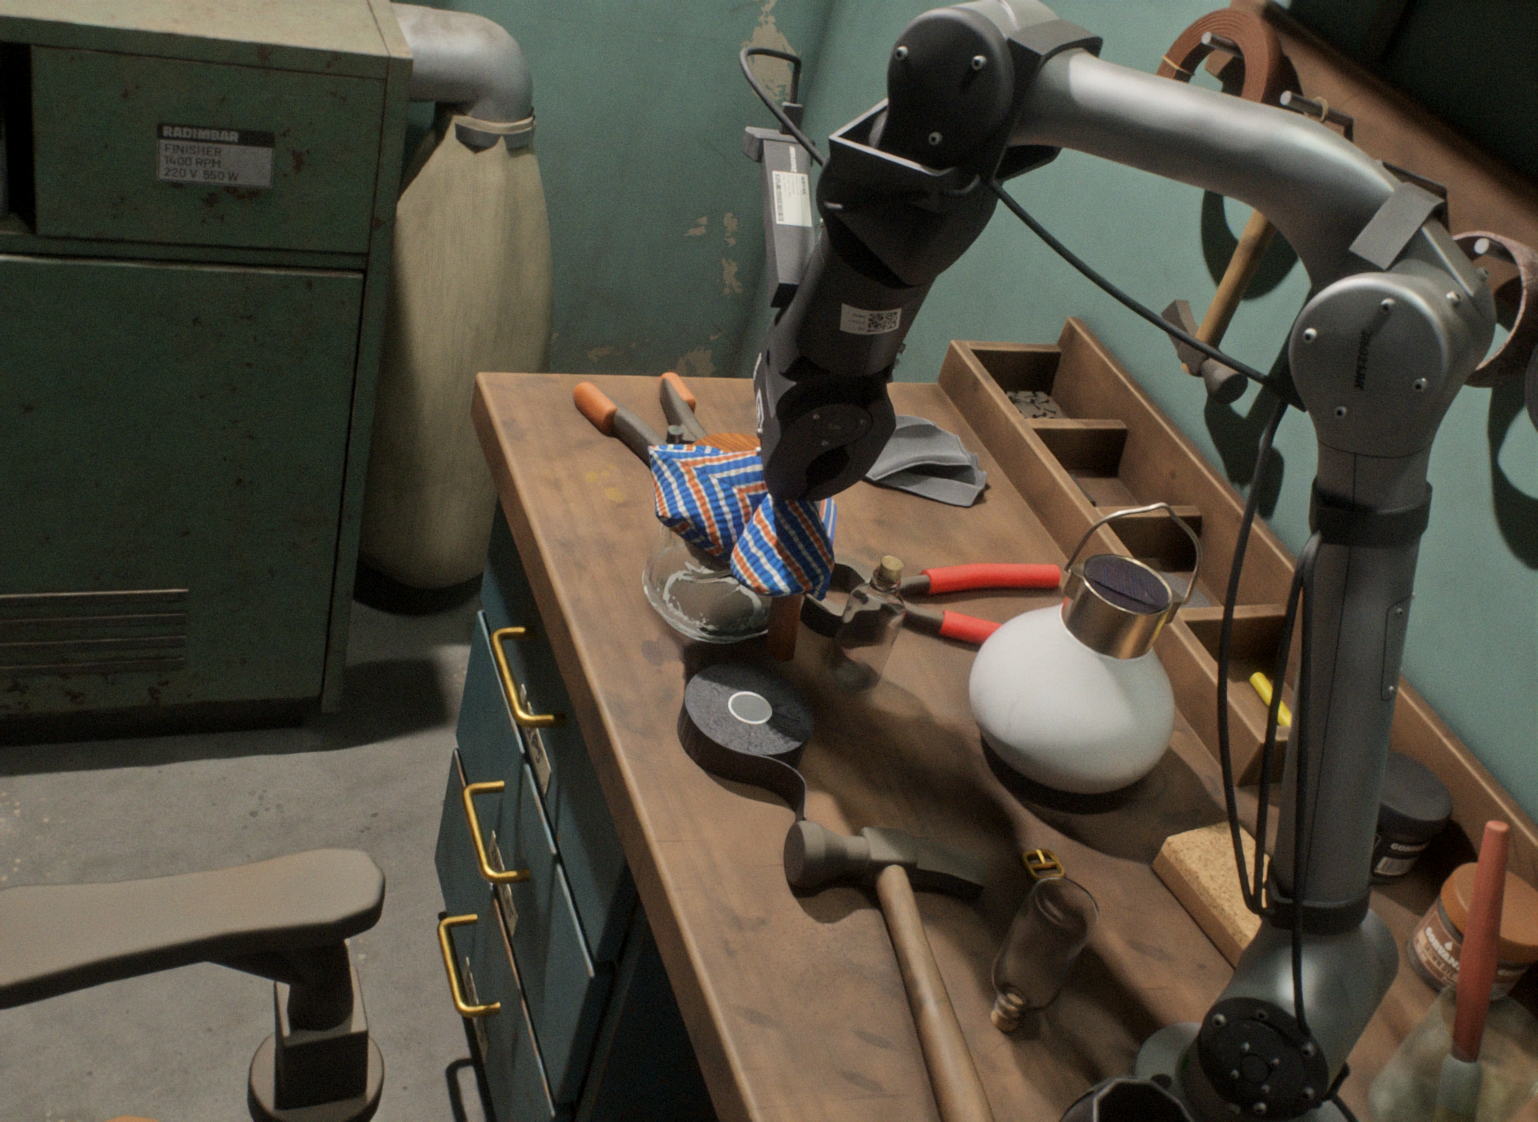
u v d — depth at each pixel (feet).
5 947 2.191
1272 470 4.092
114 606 5.014
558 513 3.785
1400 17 3.630
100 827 5.226
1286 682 3.982
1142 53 4.535
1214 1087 2.592
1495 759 3.477
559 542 3.697
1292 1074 2.492
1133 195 4.588
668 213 6.649
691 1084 3.949
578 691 3.426
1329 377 2.130
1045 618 3.383
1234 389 3.953
